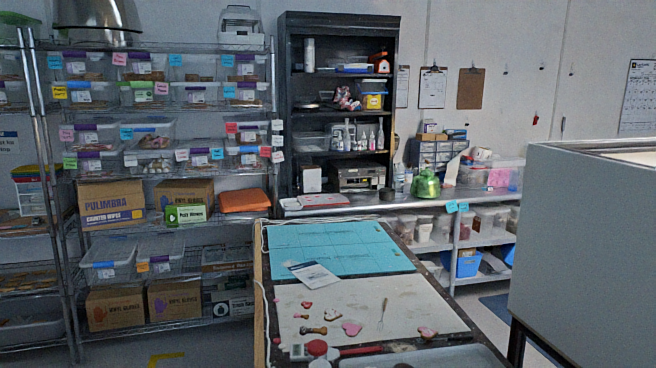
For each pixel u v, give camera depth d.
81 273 2.540
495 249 3.475
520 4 3.149
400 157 3.199
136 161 2.295
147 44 2.565
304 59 2.572
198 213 2.440
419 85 3.086
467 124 3.254
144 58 2.171
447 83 3.151
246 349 2.594
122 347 2.604
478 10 3.073
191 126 2.748
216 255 2.681
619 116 3.654
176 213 2.405
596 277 1.071
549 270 1.224
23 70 2.032
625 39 3.474
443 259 3.115
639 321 0.966
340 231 2.180
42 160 2.152
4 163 2.521
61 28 2.111
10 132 2.489
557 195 1.180
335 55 2.853
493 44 3.171
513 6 3.138
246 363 2.469
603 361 1.064
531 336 1.335
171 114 2.698
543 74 3.350
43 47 2.108
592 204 1.070
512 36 3.197
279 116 2.845
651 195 0.923
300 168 2.826
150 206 2.804
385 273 1.740
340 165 2.843
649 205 0.928
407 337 1.314
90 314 2.482
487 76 3.224
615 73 3.531
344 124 2.837
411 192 2.724
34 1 2.365
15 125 2.488
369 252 1.925
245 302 2.693
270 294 1.566
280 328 1.356
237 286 2.841
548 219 1.217
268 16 2.707
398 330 1.350
